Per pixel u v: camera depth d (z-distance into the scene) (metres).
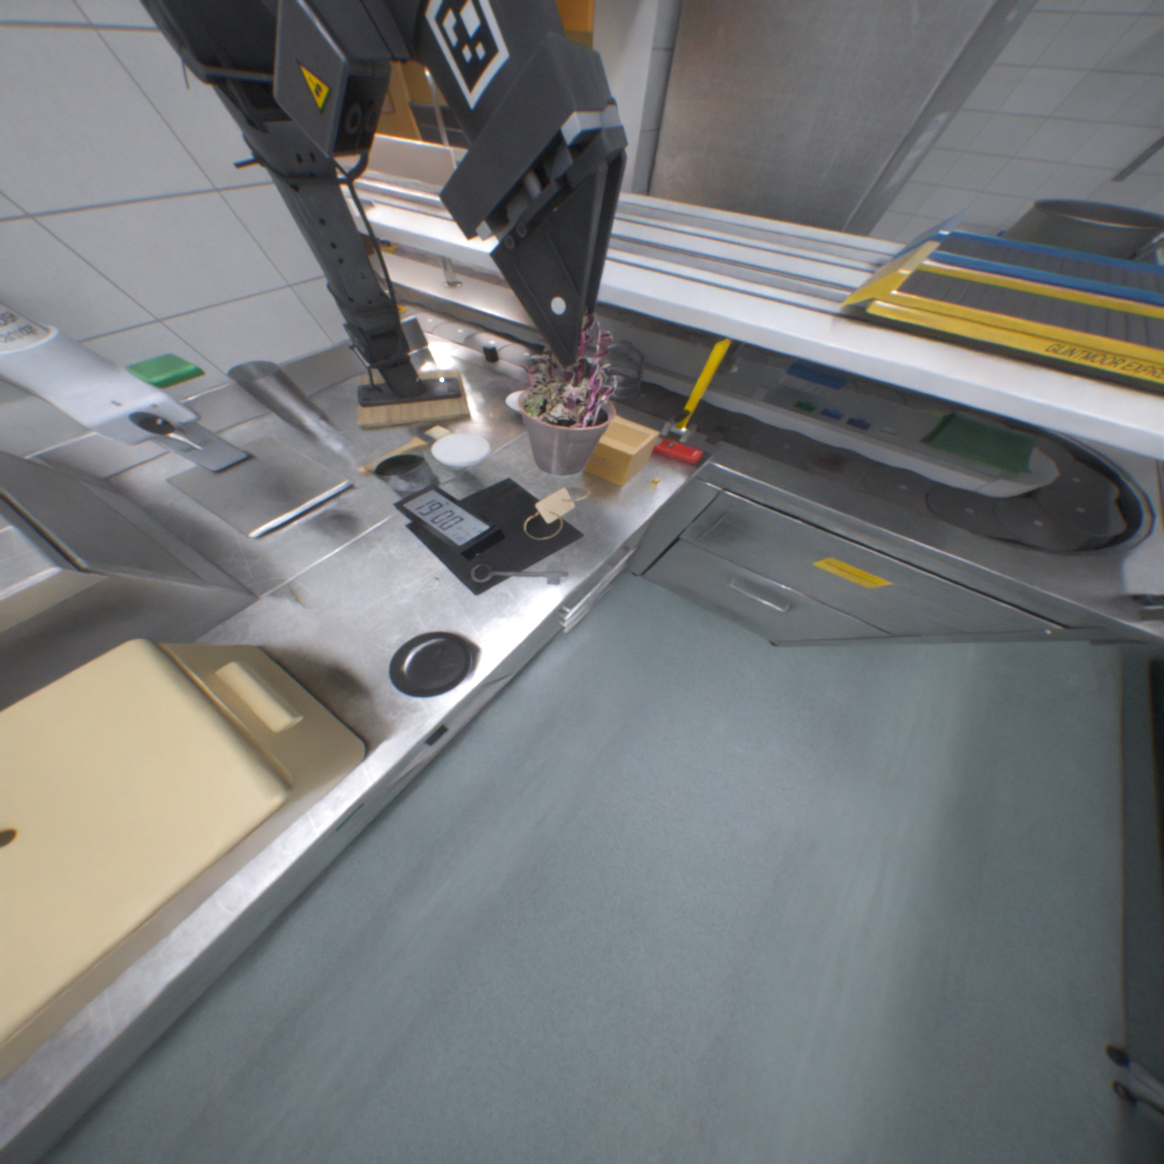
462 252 0.492
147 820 0.183
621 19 0.572
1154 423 0.294
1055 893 0.837
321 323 0.504
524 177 0.131
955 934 0.792
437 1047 0.681
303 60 0.121
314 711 0.282
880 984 0.746
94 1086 0.429
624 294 0.423
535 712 1.022
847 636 0.820
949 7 0.450
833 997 0.734
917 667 1.135
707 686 1.079
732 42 0.555
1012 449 0.546
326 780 0.235
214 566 0.369
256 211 0.386
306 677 0.314
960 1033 0.712
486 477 0.461
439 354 0.631
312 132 0.138
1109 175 1.181
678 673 1.099
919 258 0.347
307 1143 0.618
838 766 0.970
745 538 0.682
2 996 0.149
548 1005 0.715
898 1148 0.635
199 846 0.178
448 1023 0.698
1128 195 1.193
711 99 0.615
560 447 0.263
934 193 1.395
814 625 0.862
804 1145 0.633
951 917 0.808
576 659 1.113
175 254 0.365
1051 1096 0.672
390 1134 0.626
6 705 0.251
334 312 0.507
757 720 1.030
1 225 0.289
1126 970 0.769
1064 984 0.755
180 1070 0.656
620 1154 0.622
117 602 0.259
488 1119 0.638
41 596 0.218
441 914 0.783
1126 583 0.443
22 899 0.166
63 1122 0.447
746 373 0.660
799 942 0.777
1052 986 0.753
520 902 0.798
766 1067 0.680
